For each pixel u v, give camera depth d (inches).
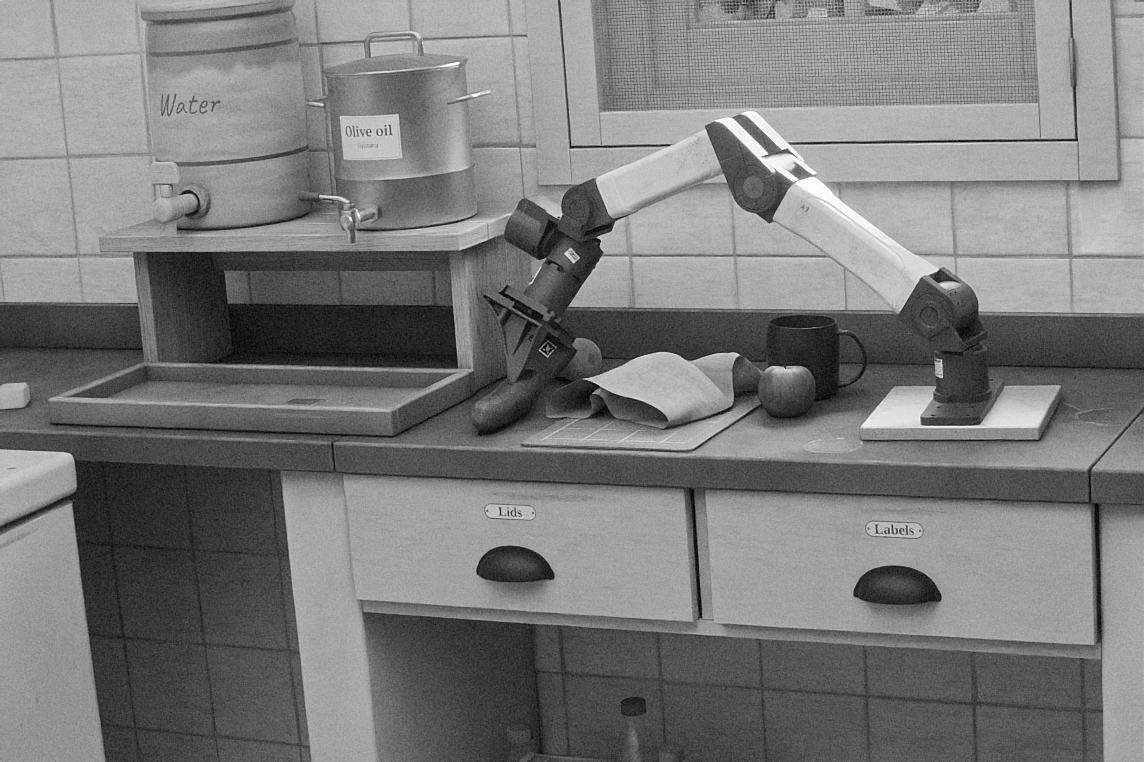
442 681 133.74
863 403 122.43
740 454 114.48
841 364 131.42
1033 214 126.47
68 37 148.37
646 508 117.17
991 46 131.70
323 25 141.00
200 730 155.43
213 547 151.94
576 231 124.75
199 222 135.24
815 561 114.20
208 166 134.24
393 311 142.14
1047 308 127.22
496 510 120.50
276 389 133.64
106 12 146.87
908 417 116.06
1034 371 126.38
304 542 126.28
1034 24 130.46
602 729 143.41
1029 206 126.47
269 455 124.58
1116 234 124.90
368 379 132.57
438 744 133.44
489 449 119.35
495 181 138.66
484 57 137.30
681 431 119.09
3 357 151.00
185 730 155.93
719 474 114.63
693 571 117.40
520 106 137.06
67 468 126.23
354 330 143.47
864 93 134.36
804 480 112.95
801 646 137.09
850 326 130.98
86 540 155.89
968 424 113.60
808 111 129.54
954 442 113.59
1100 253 125.46
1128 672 109.75
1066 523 108.83
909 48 133.59
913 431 114.32
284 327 145.38
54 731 125.69
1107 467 107.26
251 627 152.06
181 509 152.30
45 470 124.67
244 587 151.61
